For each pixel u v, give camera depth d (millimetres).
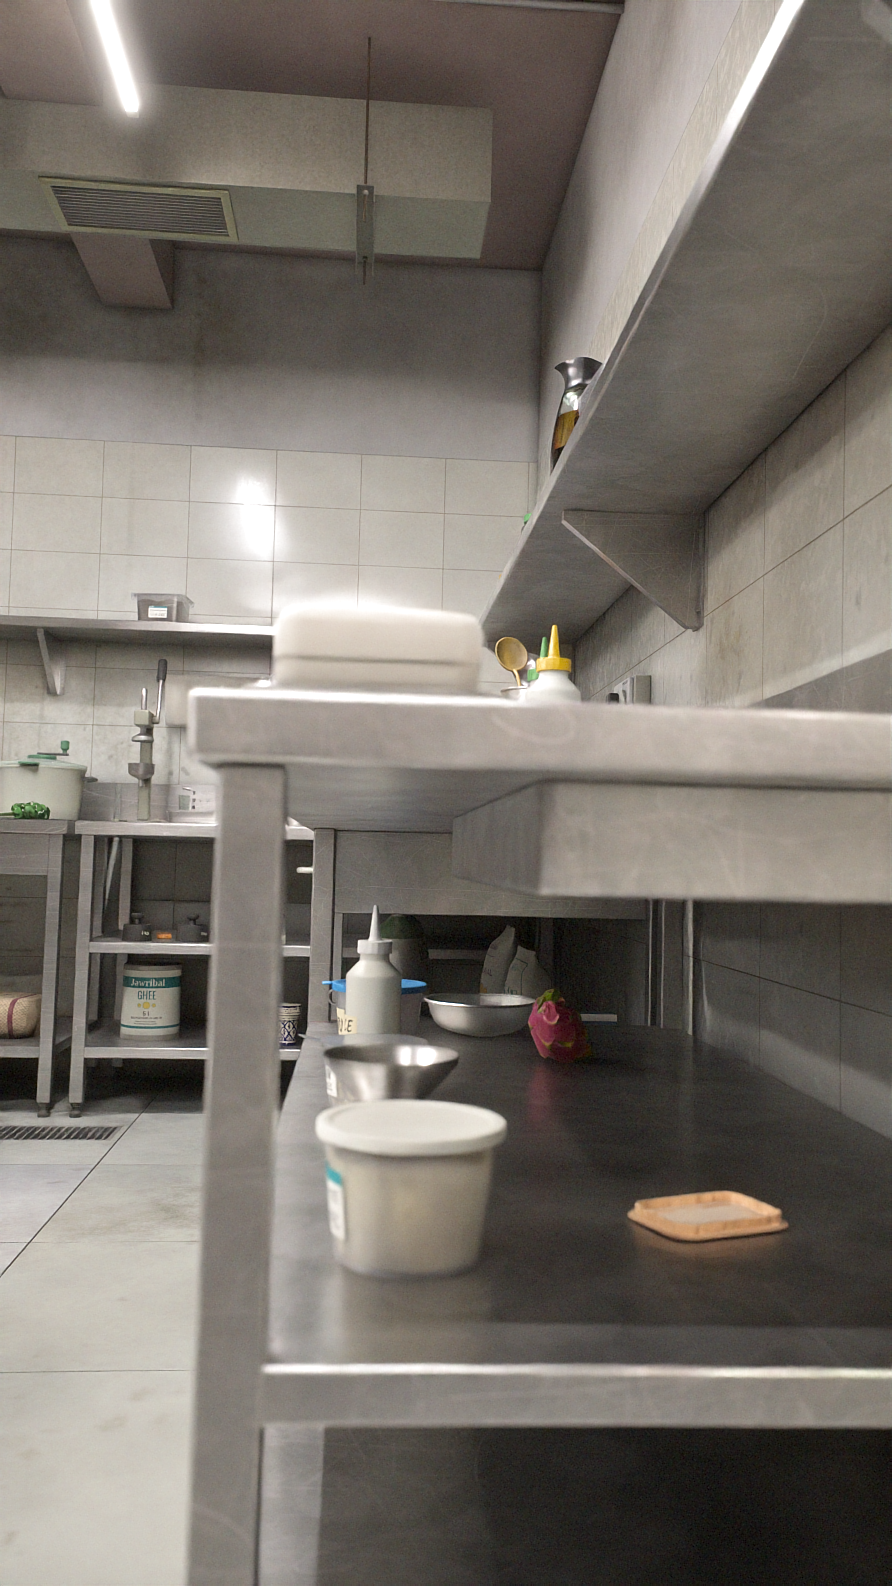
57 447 4270
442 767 681
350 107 3225
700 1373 685
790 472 1732
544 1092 1489
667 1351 706
